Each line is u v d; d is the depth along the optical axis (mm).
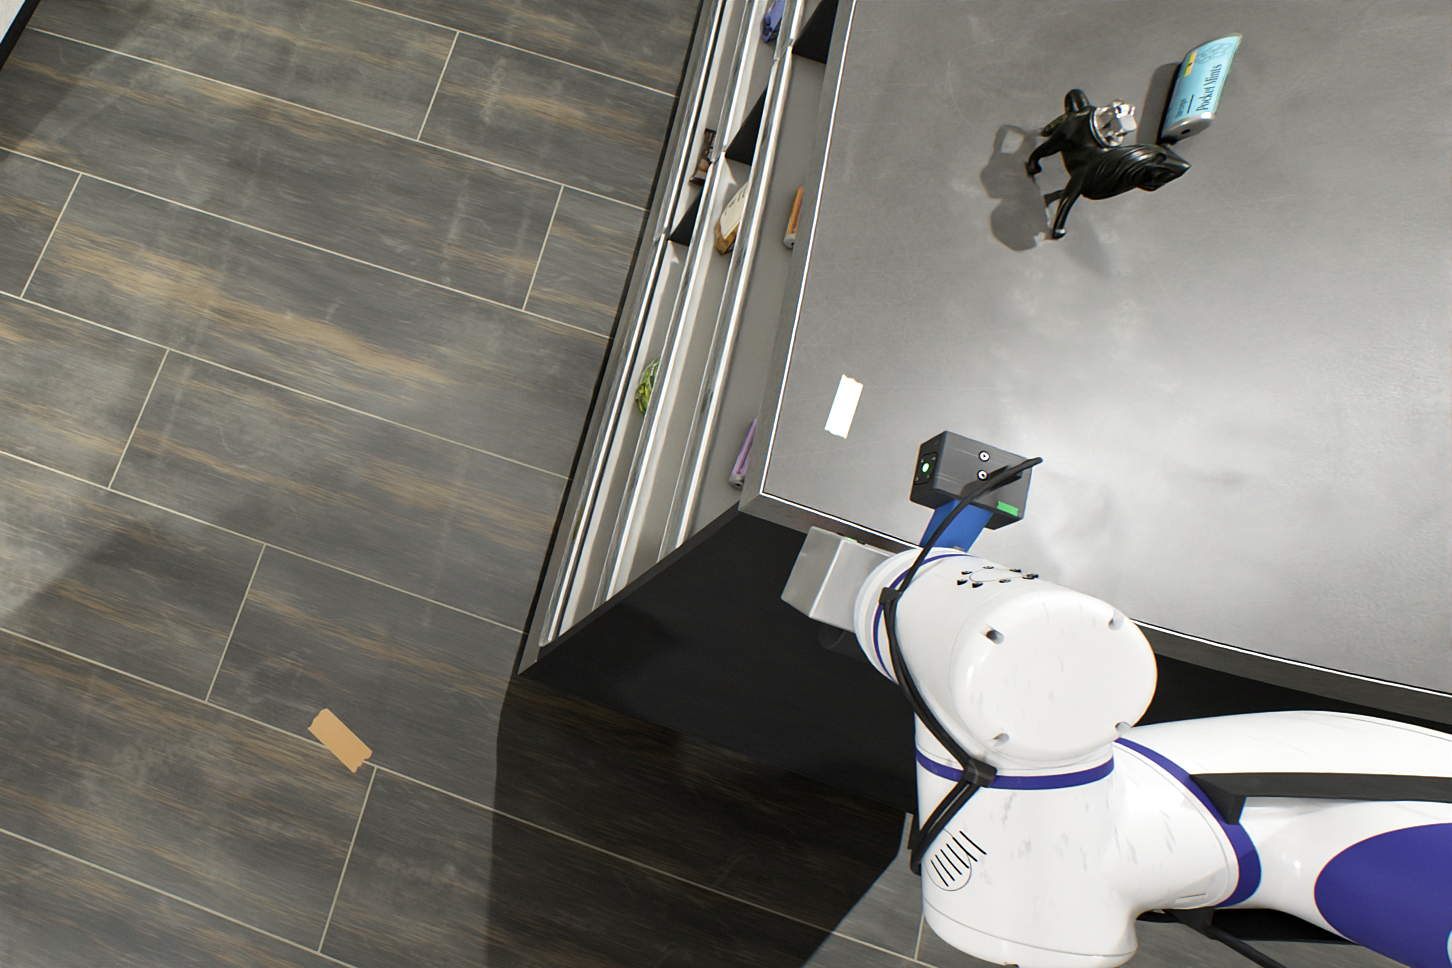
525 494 1811
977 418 847
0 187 2005
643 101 2072
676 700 1442
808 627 1062
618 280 1943
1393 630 793
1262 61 949
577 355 1894
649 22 2138
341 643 1727
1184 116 916
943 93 952
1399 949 553
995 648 542
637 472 1332
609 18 2140
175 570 1767
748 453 1080
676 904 1602
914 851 627
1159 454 837
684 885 1611
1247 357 863
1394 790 568
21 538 1784
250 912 1598
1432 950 543
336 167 2020
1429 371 856
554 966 1575
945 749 591
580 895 1606
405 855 1624
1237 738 601
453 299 1930
